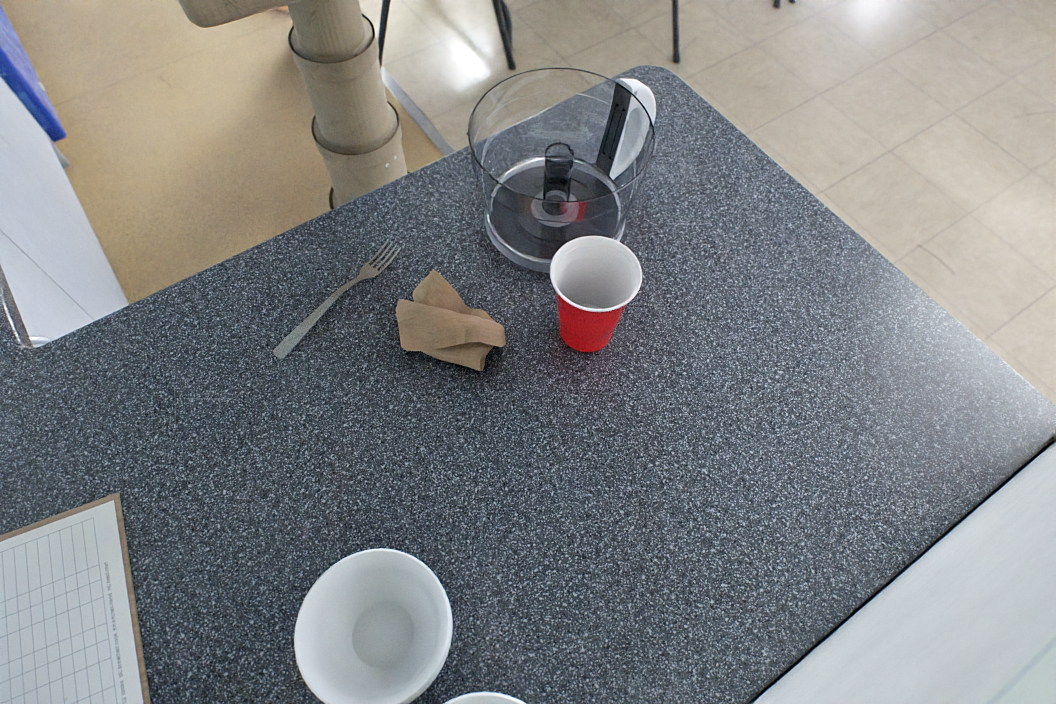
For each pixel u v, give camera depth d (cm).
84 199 195.7
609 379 77.0
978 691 30.9
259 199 196.9
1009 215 199.3
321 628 59.5
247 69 223.2
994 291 186.2
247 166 202.9
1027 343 178.4
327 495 69.9
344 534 68.0
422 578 60.4
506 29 222.1
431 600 60.6
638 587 66.1
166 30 231.7
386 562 61.0
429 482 70.8
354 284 81.6
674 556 67.6
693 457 72.7
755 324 80.8
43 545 66.6
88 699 60.3
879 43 235.5
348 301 81.3
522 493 70.4
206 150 205.7
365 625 61.7
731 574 66.9
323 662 58.1
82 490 69.7
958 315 182.2
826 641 63.6
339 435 73.1
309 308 80.7
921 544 68.7
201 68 223.0
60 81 218.7
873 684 42.3
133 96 216.1
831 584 66.6
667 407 75.4
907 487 71.5
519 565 66.9
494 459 72.1
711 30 237.2
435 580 59.0
